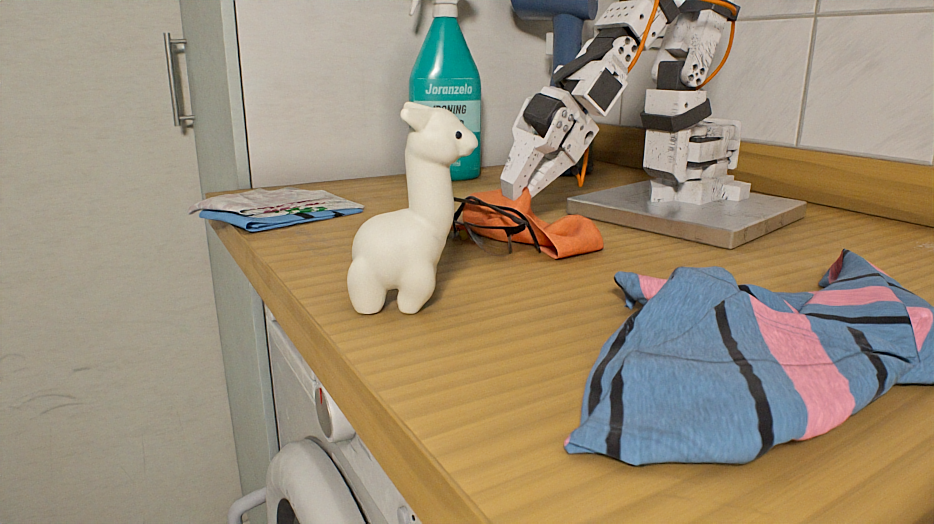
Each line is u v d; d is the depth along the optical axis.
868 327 0.295
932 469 0.228
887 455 0.238
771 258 0.491
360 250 0.363
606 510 0.210
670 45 0.578
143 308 1.141
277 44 0.742
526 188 0.542
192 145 1.110
